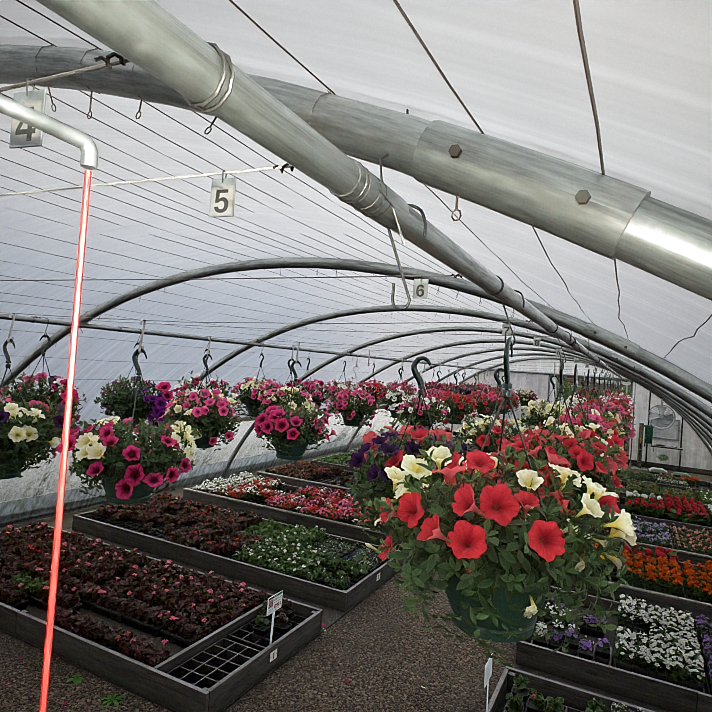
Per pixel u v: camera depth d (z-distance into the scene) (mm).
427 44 413
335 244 2477
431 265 2452
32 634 3398
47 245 2702
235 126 378
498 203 540
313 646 3614
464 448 1873
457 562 1034
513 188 521
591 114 397
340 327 6029
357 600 4317
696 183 427
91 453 2049
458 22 355
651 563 5113
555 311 2412
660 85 308
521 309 1289
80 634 3358
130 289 3623
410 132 572
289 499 6655
